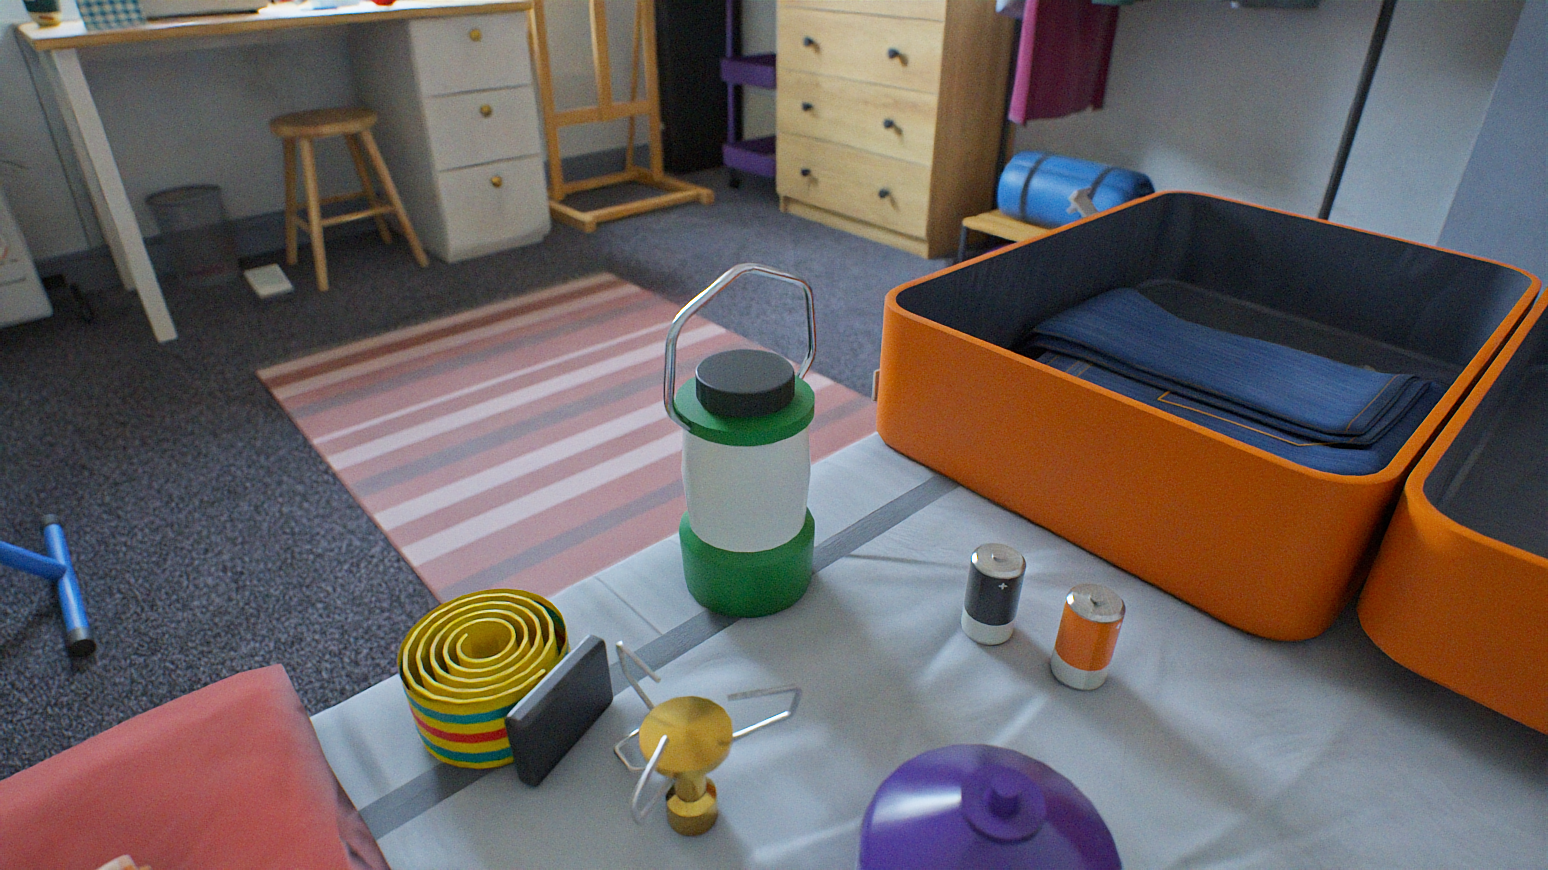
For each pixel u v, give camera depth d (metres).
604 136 3.450
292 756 0.422
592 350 2.114
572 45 3.206
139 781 0.407
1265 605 0.521
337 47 2.672
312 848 0.379
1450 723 0.477
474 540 1.464
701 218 3.086
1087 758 0.458
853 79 2.668
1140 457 0.549
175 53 2.390
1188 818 0.425
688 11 3.317
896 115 2.595
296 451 1.713
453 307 2.360
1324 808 0.430
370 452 1.701
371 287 2.487
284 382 1.956
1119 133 2.552
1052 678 0.508
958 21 2.394
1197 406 0.728
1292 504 0.486
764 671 0.510
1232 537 0.520
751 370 0.502
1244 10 2.186
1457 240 1.818
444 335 2.184
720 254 2.752
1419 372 0.842
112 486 1.598
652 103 3.207
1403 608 0.462
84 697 1.156
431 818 0.422
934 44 2.408
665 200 3.155
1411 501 0.453
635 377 1.992
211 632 1.271
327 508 1.550
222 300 2.399
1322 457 0.650
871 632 0.539
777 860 0.407
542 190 2.727
